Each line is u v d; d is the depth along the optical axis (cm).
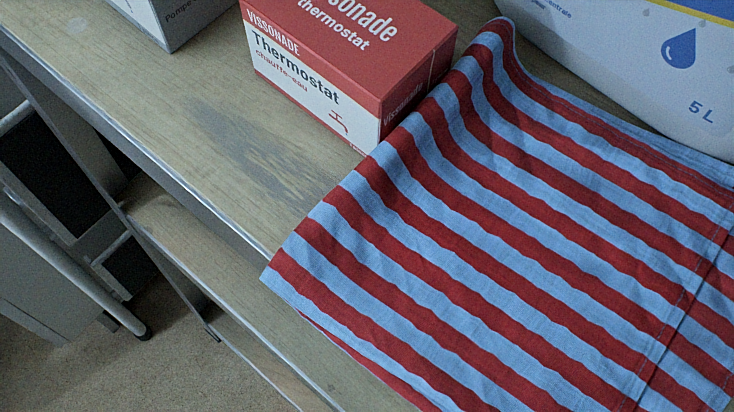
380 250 32.0
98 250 96.4
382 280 31.4
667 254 32.0
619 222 32.8
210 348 115.5
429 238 32.4
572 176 33.9
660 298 31.0
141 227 68.8
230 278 66.0
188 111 36.4
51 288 92.8
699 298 31.3
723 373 29.8
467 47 34.5
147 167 38.0
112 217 94.2
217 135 35.7
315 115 35.5
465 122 34.2
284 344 63.1
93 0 40.0
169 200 69.9
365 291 31.1
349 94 31.0
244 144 35.3
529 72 37.4
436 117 32.0
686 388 29.5
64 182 66.5
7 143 56.4
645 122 35.5
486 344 30.1
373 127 31.6
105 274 87.1
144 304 119.1
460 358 29.8
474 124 34.6
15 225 65.6
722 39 28.6
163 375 113.5
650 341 30.1
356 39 30.9
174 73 37.5
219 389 112.4
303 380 63.7
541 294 31.2
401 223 32.6
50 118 52.5
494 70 34.5
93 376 113.5
